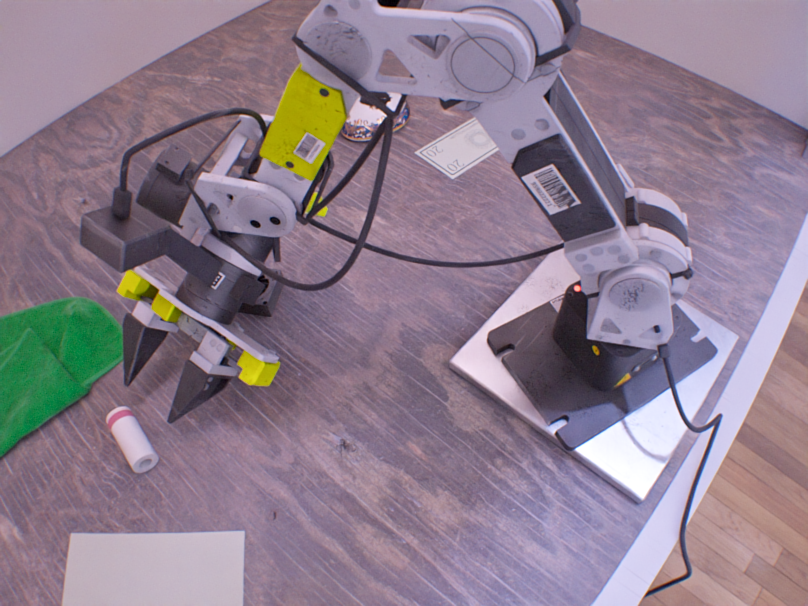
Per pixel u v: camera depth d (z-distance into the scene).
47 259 0.613
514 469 0.457
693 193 0.638
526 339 0.504
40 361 0.519
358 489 0.452
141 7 0.789
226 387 0.510
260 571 0.414
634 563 0.408
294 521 0.437
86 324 0.539
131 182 0.683
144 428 0.487
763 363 0.505
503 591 0.400
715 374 0.484
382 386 0.506
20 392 0.502
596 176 0.333
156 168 0.424
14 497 0.447
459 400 0.495
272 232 0.410
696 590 1.108
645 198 0.377
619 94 0.758
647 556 0.410
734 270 0.569
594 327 0.420
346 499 0.447
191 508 0.444
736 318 0.533
